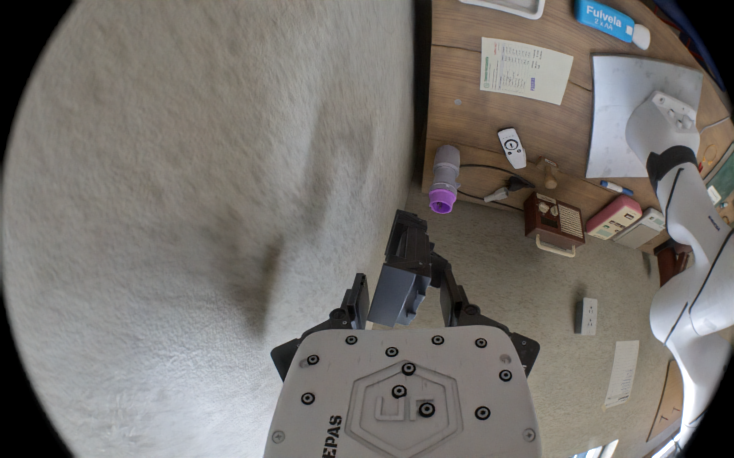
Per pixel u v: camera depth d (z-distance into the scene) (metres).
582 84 0.210
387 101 0.259
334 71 0.123
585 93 0.220
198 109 0.050
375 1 0.138
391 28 0.200
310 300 0.168
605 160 0.293
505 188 0.529
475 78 0.306
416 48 0.376
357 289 0.146
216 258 0.074
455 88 0.340
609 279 0.478
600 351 0.387
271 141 0.091
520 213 0.607
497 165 0.476
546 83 0.250
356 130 0.187
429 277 0.130
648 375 0.244
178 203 0.053
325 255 0.181
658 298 0.130
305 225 0.140
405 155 0.497
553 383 0.393
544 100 0.280
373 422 0.054
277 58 0.074
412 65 0.370
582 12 0.097
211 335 0.072
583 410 0.313
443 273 0.156
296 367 0.077
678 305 0.076
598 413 0.282
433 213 0.670
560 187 0.445
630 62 0.105
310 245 0.153
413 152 0.642
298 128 0.108
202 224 0.065
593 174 0.342
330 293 0.209
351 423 0.053
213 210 0.069
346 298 0.150
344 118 0.158
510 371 0.063
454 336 0.085
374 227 0.337
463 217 0.652
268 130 0.087
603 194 0.384
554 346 0.443
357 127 0.187
